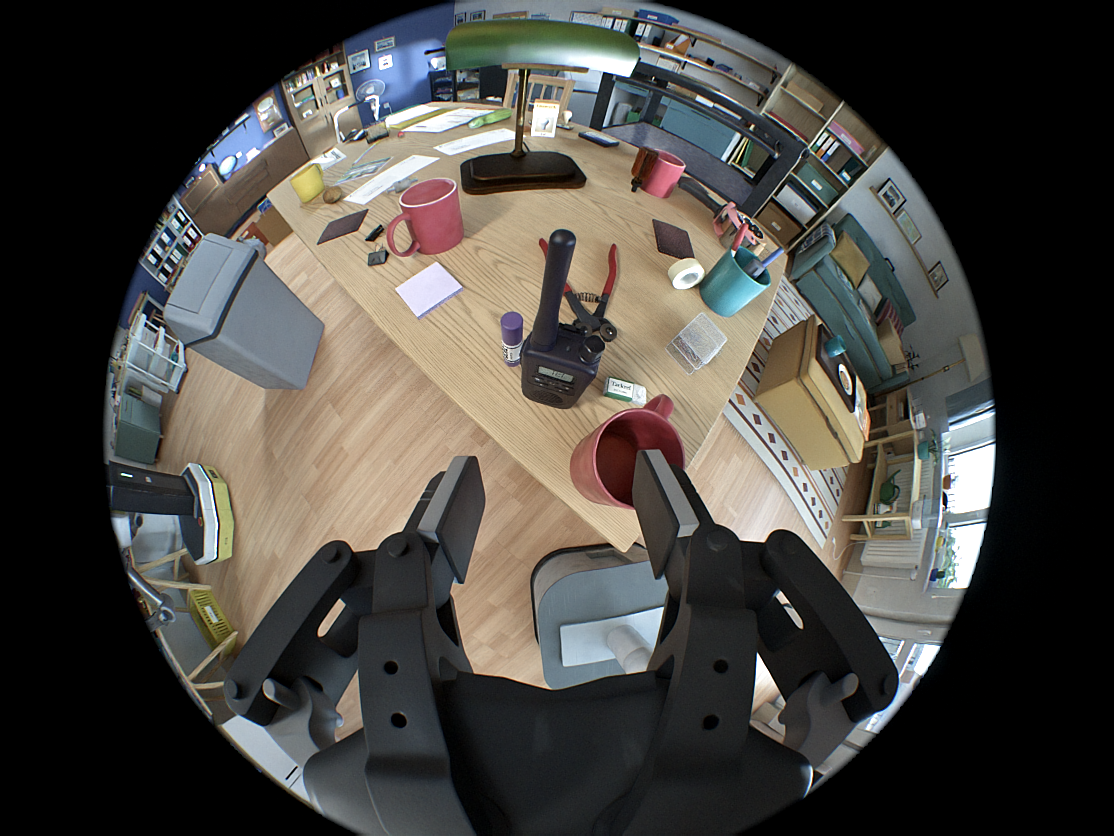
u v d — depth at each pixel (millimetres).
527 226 369
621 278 364
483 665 867
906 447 882
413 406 1033
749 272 283
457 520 73
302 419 963
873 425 1410
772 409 1088
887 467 1061
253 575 763
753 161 1189
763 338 1303
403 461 991
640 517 88
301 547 858
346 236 340
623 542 298
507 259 351
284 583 800
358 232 343
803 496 1150
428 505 69
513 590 948
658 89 311
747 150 1015
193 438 798
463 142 427
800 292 1463
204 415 846
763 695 892
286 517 871
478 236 356
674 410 333
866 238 772
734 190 633
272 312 652
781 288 1454
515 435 308
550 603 678
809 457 1067
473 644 884
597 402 324
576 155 441
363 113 1271
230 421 887
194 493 548
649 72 265
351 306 1083
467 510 81
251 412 922
